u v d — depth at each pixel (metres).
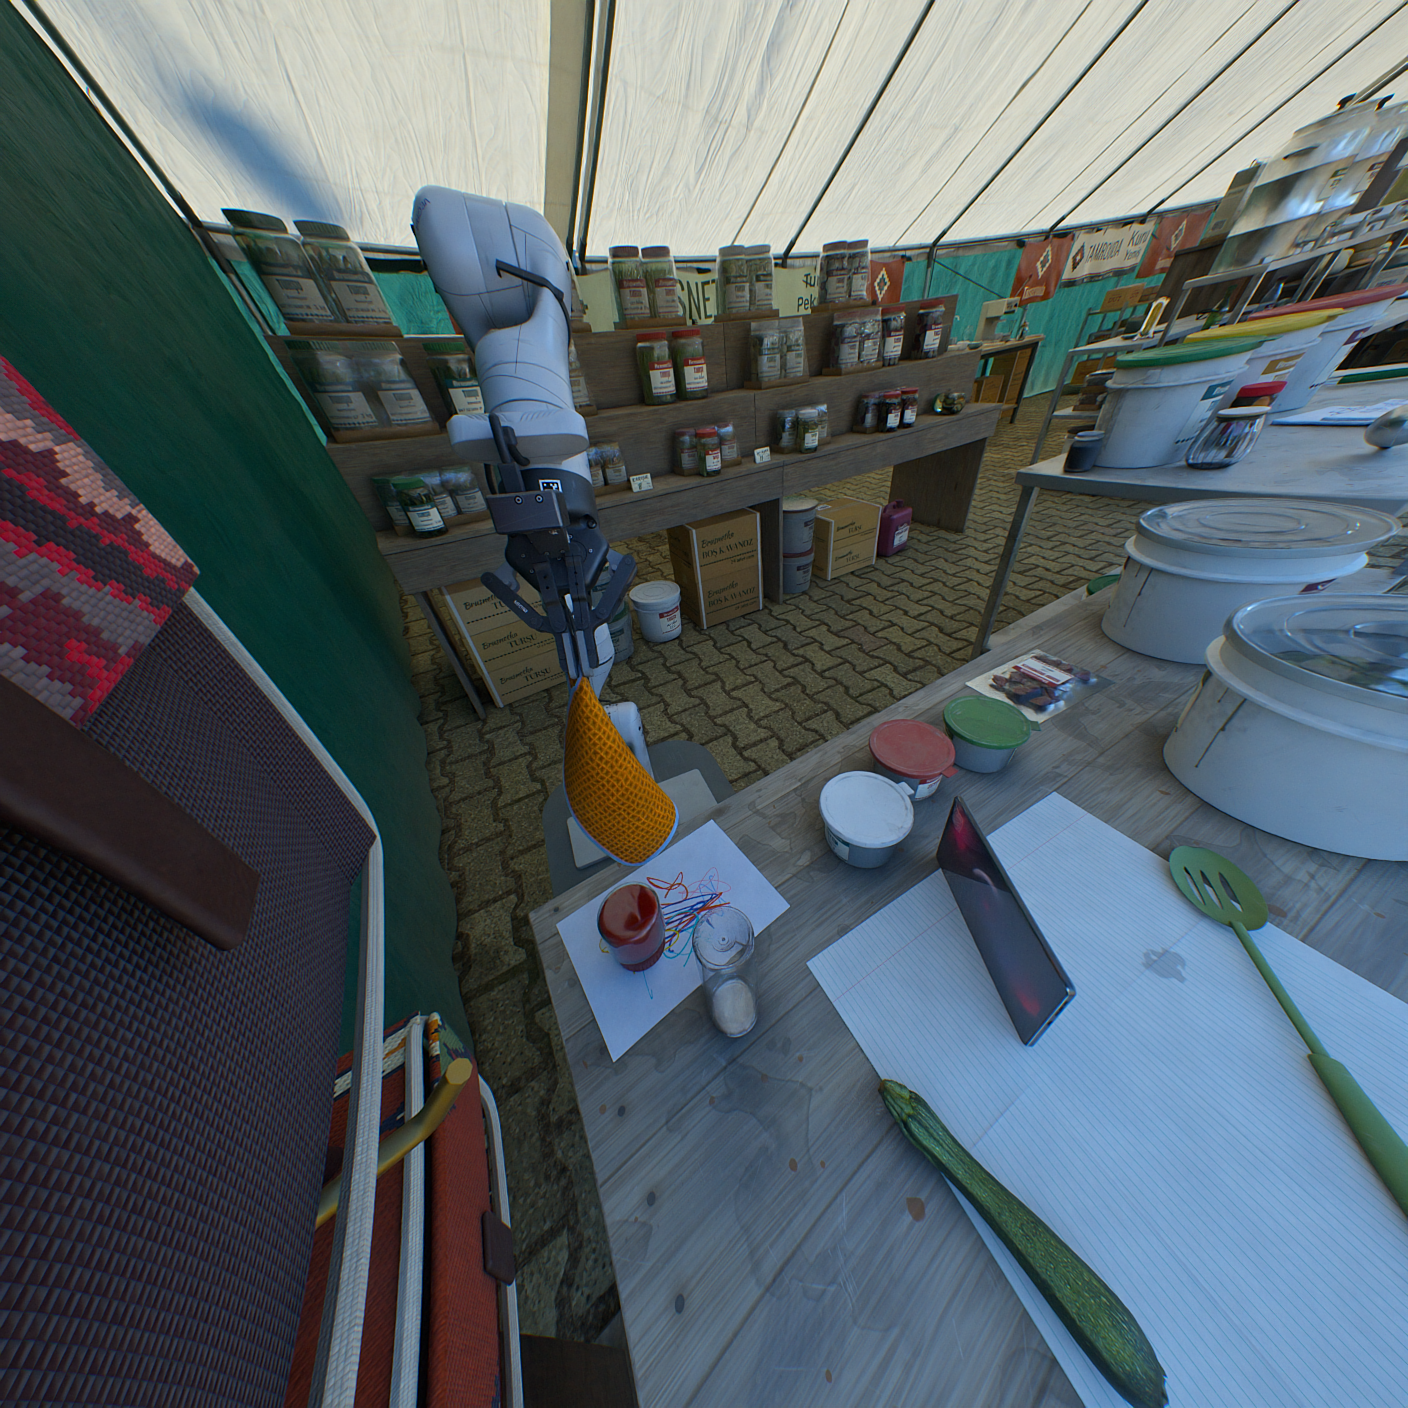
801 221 4.161
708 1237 0.403
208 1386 0.113
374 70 2.431
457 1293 0.243
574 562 0.379
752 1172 0.426
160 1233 0.105
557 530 0.350
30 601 0.112
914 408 2.464
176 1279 0.107
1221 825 0.663
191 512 0.968
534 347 0.367
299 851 0.196
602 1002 0.534
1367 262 3.860
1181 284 4.132
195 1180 0.113
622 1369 0.723
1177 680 0.905
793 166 3.627
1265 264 2.748
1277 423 1.510
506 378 0.359
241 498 1.226
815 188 3.910
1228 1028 0.493
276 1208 0.135
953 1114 0.446
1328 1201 0.418
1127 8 3.841
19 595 0.111
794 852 0.665
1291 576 0.812
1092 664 0.962
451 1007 1.001
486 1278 0.278
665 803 0.483
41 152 1.405
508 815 1.560
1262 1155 0.432
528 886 1.347
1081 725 0.827
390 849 1.017
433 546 1.590
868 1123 0.444
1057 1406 0.353
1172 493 1.224
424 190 0.353
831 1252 0.394
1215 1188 0.418
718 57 2.817
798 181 3.774
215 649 0.186
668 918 0.602
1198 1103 0.453
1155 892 0.594
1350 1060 0.479
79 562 0.130
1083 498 3.598
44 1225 0.089
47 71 2.038
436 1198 0.253
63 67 2.233
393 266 3.214
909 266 5.205
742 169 3.416
